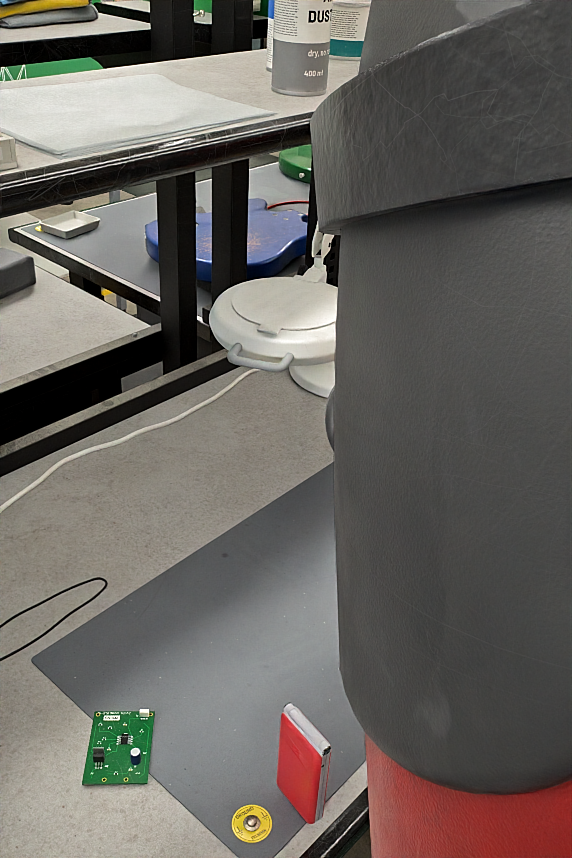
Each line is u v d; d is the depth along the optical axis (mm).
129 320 1571
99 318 1572
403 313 78
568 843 70
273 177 2371
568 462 62
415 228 76
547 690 66
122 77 936
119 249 1860
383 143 74
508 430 66
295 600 975
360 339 88
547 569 64
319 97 952
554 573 64
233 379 1404
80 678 866
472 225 69
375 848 110
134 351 1445
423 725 79
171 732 816
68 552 1028
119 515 1092
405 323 77
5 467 1145
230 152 801
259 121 842
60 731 813
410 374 77
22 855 709
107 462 1189
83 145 728
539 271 64
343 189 83
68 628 925
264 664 893
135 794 761
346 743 816
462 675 73
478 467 69
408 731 82
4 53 1063
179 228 1339
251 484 1162
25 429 1403
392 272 80
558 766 66
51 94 860
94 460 1191
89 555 1025
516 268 65
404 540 79
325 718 839
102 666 880
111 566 1011
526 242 64
